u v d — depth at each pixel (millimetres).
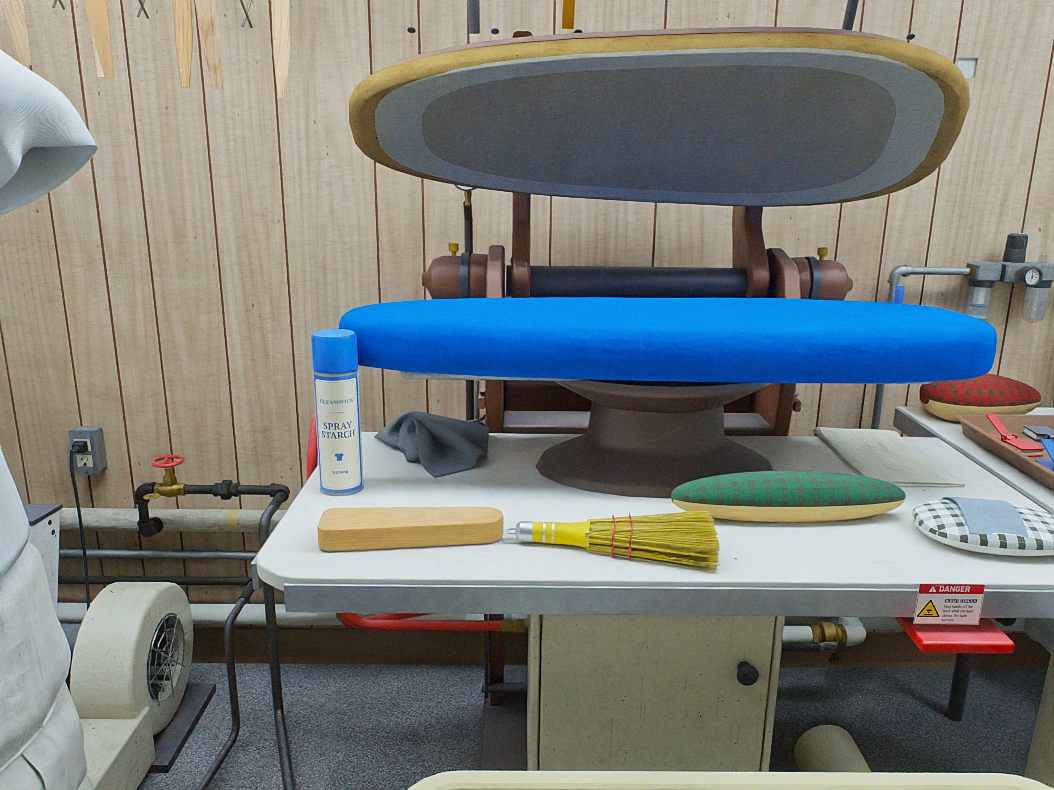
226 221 1816
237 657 2107
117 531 2016
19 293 1857
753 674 1286
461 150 1391
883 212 1817
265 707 1940
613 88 1308
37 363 1901
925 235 1831
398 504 1200
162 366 1907
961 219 1822
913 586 995
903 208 1815
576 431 1551
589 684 1326
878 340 1155
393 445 1411
